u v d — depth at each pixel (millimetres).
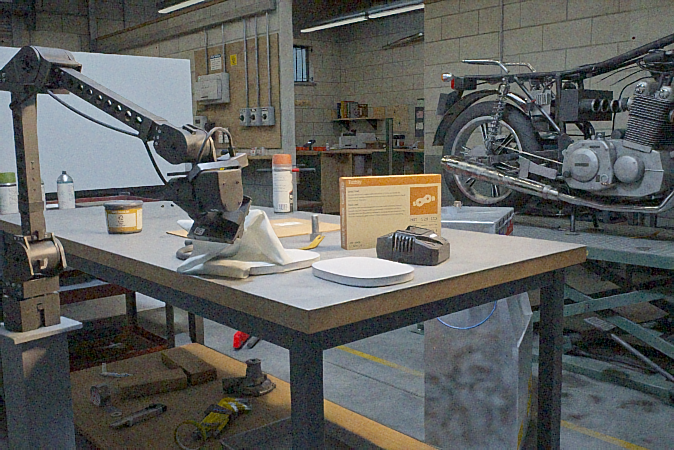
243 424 2013
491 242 1564
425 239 1316
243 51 6098
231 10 6118
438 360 2265
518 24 5897
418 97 10251
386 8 9132
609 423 2567
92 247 1620
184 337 3782
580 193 3211
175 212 2330
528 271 1359
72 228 1955
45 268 1390
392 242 1330
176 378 2289
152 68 3375
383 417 2660
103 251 1568
